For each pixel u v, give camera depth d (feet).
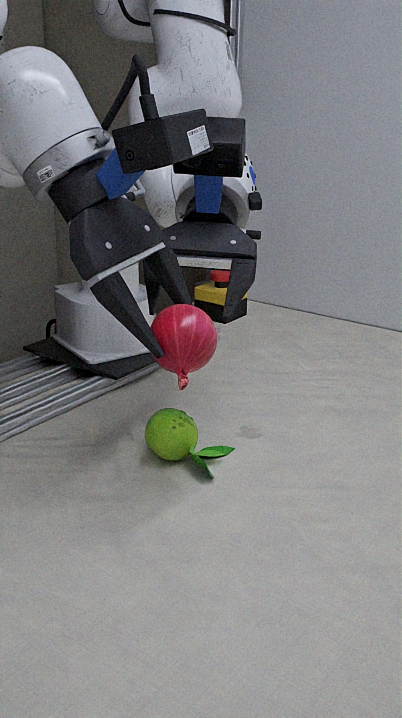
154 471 2.334
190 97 2.336
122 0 2.480
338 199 3.770
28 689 1.476
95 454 2.435
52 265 6.022
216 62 2.325
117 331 3.033
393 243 3.660
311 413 2.784
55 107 1.719
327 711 1.438
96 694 1.467
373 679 1.520
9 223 5.527
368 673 1.535
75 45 5.257
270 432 2.620
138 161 1.625
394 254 3.674
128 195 1.972
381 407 2.851
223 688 1.489
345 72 3.550
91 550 1.927
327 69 3.601
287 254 4.054
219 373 3.162
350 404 2.872
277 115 3.839
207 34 2.314
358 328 3.814
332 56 3.566
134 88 2.418
